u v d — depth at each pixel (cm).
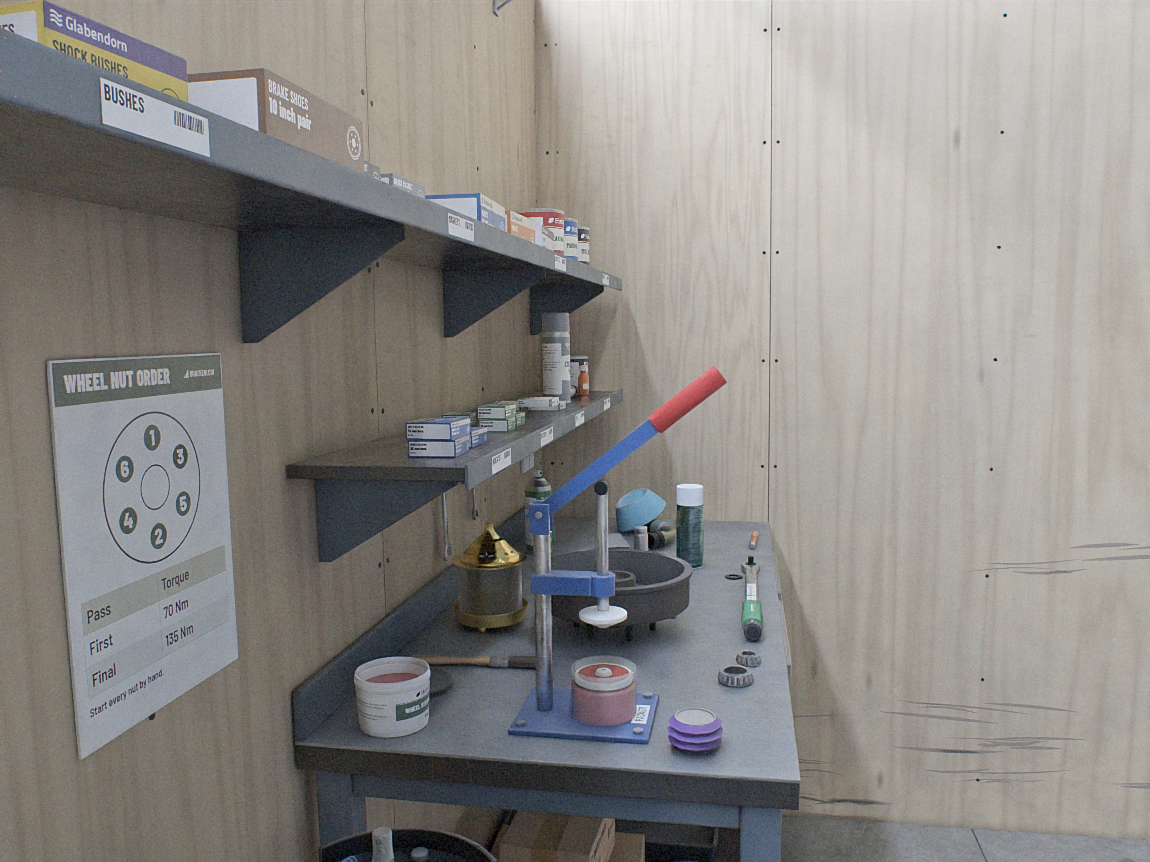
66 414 78.1
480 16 201.3
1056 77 230.7
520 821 178.2
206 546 99.0
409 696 119.6
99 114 47.6
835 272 246.0
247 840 108.1
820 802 262.9
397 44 153.5
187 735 96.3
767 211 247.5
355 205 79.5
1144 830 247.1
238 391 106.0
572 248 217.6
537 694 126.0
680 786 109.8
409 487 122.3
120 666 85.1
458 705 130.0
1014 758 251.4
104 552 82.9
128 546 86.2
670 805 111.9
